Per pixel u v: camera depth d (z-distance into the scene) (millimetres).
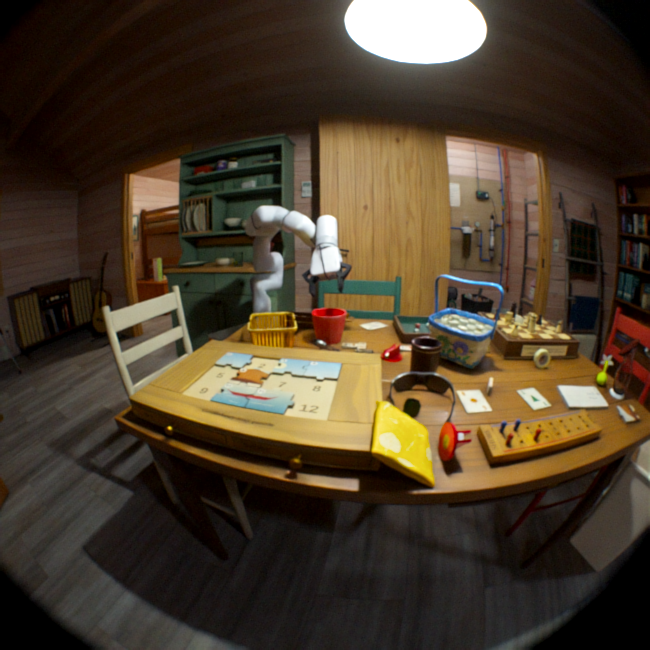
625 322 532
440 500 293
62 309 2443
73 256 2868
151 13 811
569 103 975
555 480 240
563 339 615
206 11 938
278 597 496
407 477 332
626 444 187
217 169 2029
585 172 1335
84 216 2765
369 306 1939
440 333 683
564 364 575
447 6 324
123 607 251
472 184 2792
